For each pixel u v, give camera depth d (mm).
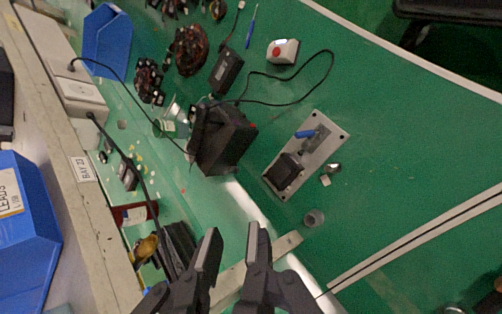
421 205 488
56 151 443
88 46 1309
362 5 1245
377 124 528
